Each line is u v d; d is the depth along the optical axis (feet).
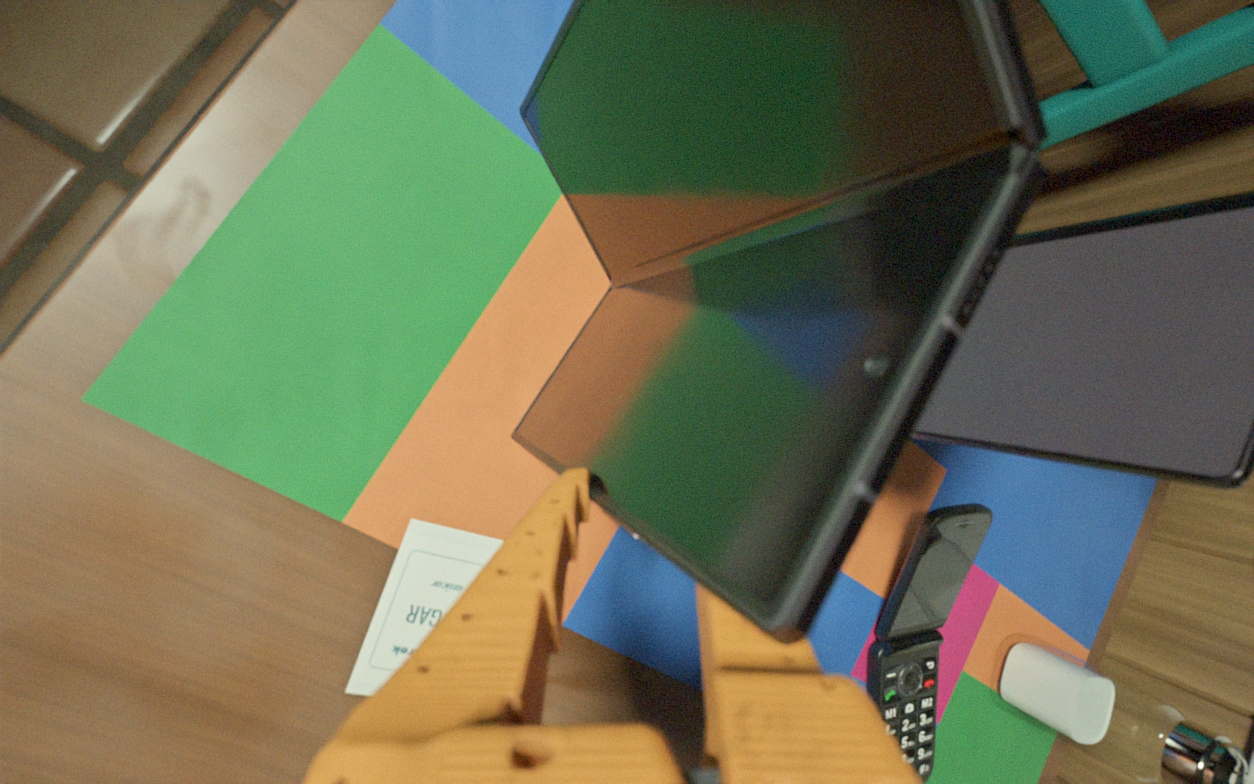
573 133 0.580
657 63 0.412
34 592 0.523
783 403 0.278
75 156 2.398
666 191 0.495
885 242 0.289
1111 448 0.381
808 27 0.296
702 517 0.277
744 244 0.439
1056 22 1.520
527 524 0.343
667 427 0.363
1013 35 0.231
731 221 0.442
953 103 0.257
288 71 0.582
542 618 0.297
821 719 0.194
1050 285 0.495
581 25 0.464
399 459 0.633
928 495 0.961
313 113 0.585
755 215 0.414
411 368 0.633
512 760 0.186
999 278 0.545
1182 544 1.326
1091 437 0.395
